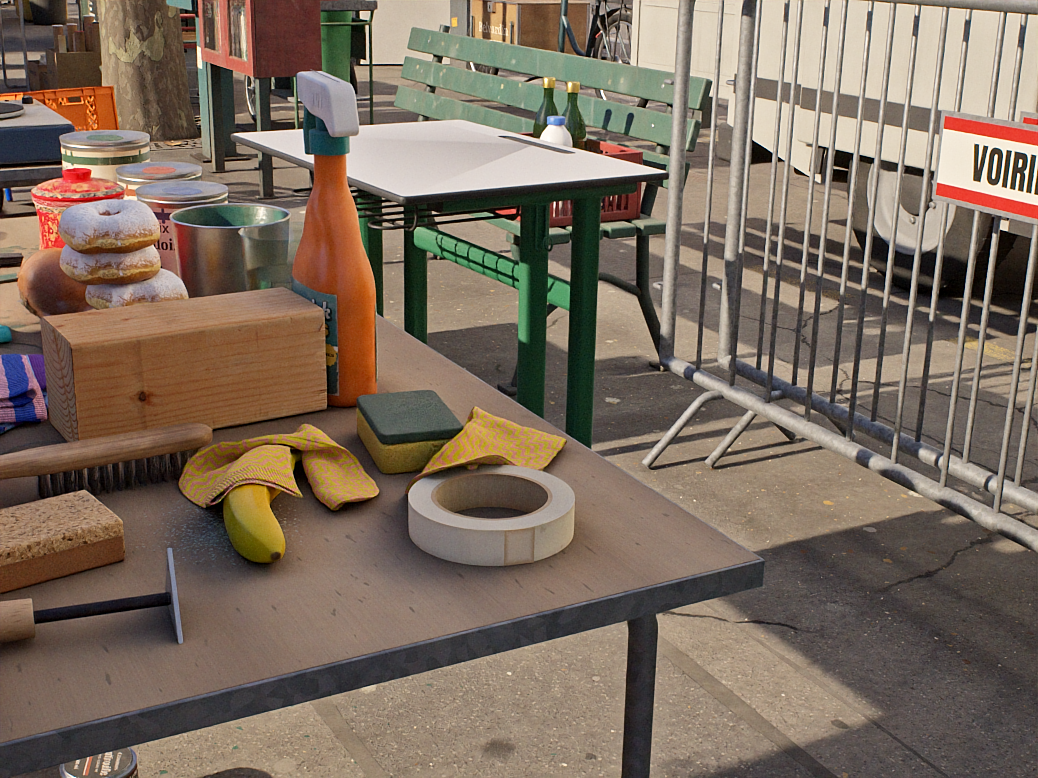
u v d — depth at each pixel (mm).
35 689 720
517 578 856
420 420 1032
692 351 3923
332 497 943
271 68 5767
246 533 857
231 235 1350
